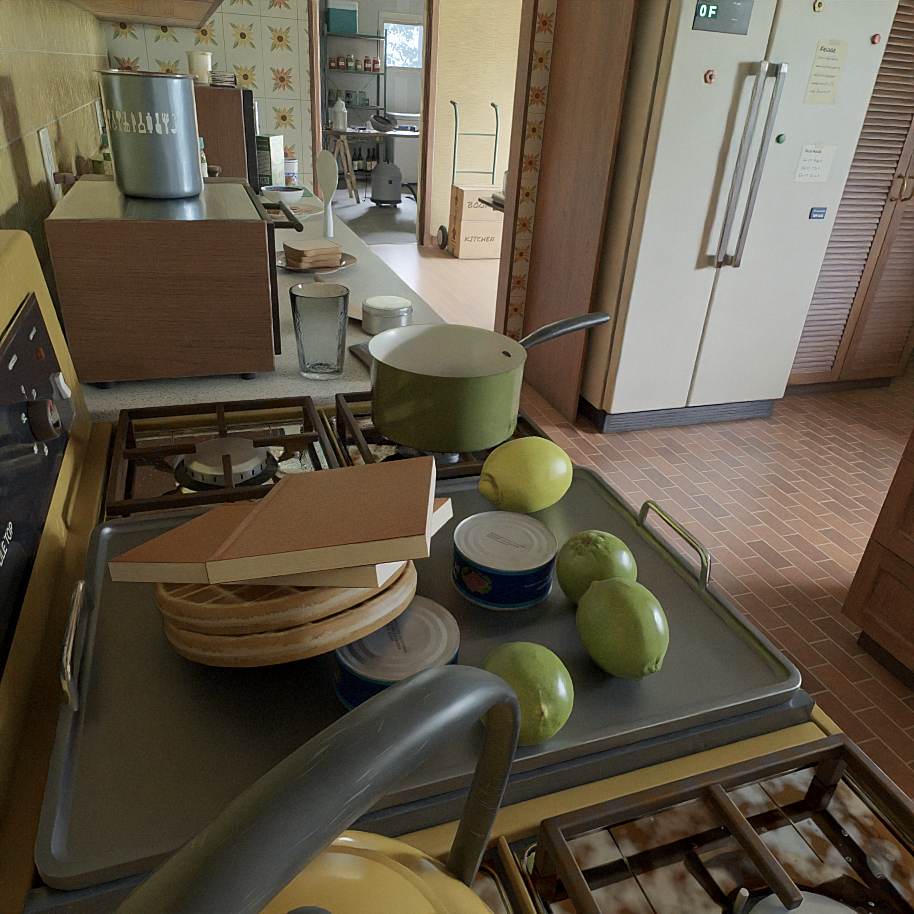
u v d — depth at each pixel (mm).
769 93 2532
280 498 552
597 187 2745
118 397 910
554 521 688
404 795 413
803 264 2931
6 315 619
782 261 2889
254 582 463
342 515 485
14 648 485
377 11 9106
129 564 496
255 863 153
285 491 572
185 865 152
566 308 3076
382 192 7773
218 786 414
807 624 2021
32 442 596
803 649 1928
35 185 1067
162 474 791
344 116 7551
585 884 375
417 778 417
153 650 505
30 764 448
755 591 2142
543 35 2935
